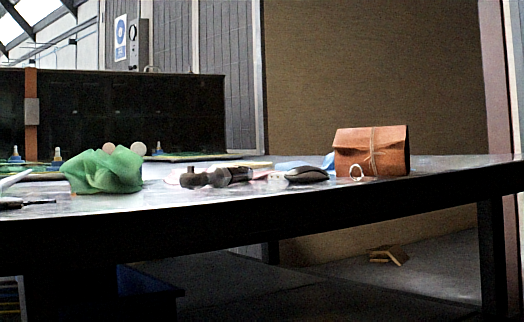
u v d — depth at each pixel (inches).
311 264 129.83
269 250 89.09
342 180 46.85
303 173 47.03
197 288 74.53
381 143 49.29
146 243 31.87
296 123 132.93
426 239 154.25
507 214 86.82
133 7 186.16
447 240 151.01
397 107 154.21
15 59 717.48
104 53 202.54
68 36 583.27
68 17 593.28
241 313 63.43
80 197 38.52
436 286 107.34
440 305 63.57
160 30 169.85
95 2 530.82
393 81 154.58
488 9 91.77
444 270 119.27
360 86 146.93
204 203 34.71
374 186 43.58
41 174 52.77
